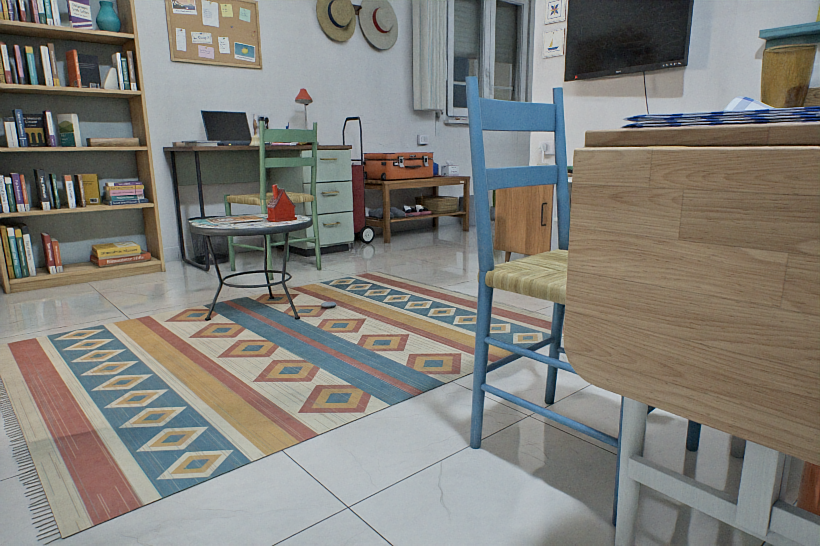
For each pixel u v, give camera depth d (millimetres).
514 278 1165
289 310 2511
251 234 2161
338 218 3824
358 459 1310
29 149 2827
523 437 1401
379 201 4723
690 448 1328
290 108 4047
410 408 1564
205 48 3580
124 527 1082
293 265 3498
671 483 834
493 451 1338
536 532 1056
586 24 2989
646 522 1081
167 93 3487
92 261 3261
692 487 810
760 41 2480
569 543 1026
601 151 729
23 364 1906
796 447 606
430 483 1214
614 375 767
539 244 3096
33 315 2489
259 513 1120
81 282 3090
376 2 4338
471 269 3330
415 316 2402
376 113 4549
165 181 3568
